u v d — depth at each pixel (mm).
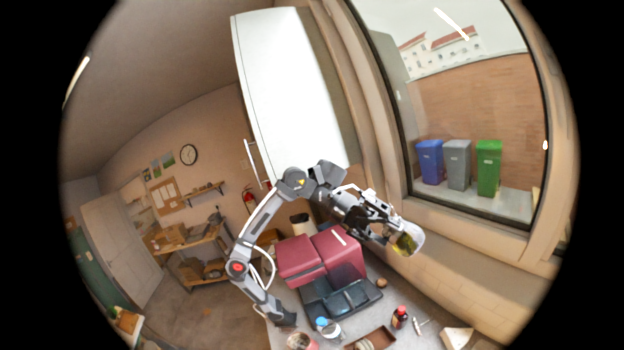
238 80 1777
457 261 226
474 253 209
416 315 279
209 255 1855
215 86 1621
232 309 1101
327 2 345
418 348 148
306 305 450
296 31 405
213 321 855
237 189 1968
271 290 590
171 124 1511
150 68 567
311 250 479
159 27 297
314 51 436
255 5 629
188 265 1526
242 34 347
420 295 352
